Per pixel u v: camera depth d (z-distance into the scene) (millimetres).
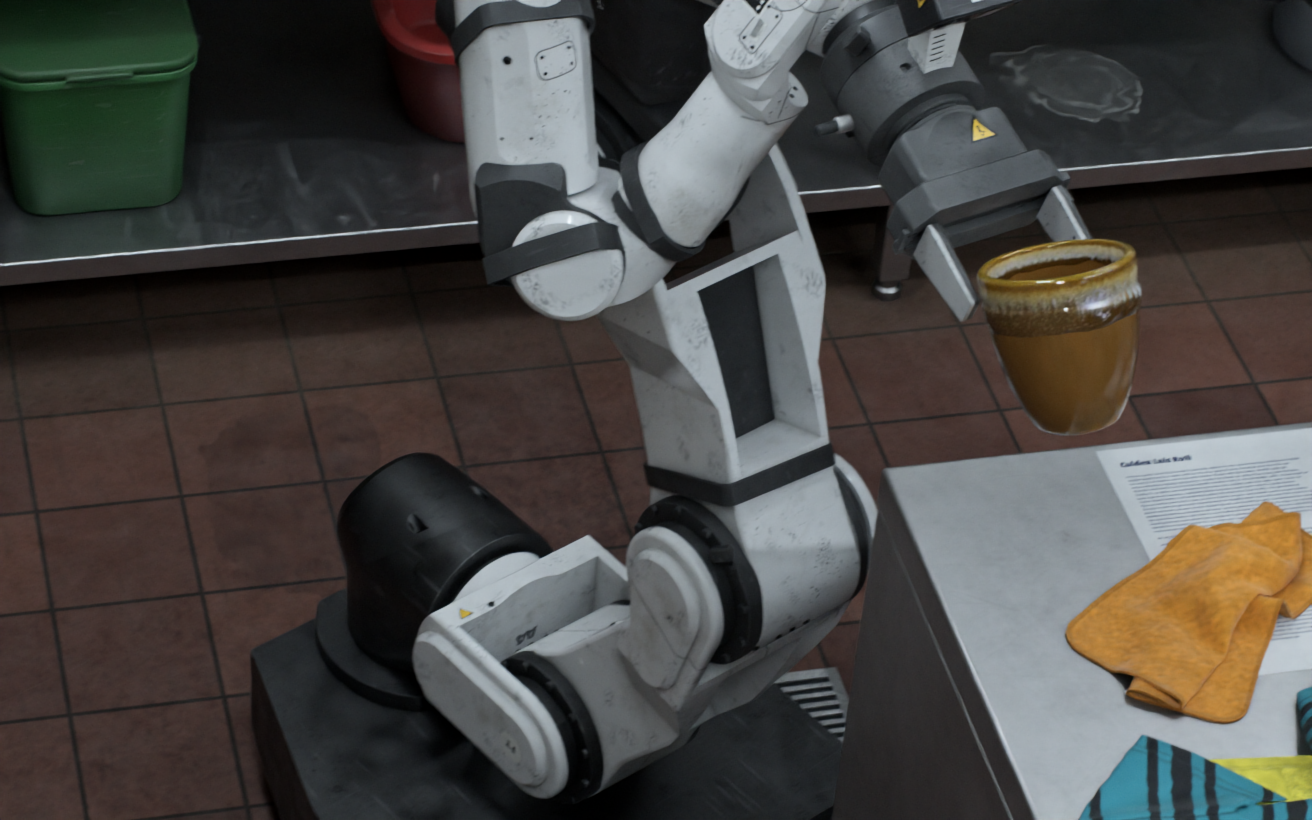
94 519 3717
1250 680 2373
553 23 2373
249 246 3822
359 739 3263
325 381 3915
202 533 3712
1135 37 4245
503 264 2413
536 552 3258
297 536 3719
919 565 2452
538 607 3212
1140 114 4123
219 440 3827
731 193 2415
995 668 2367
